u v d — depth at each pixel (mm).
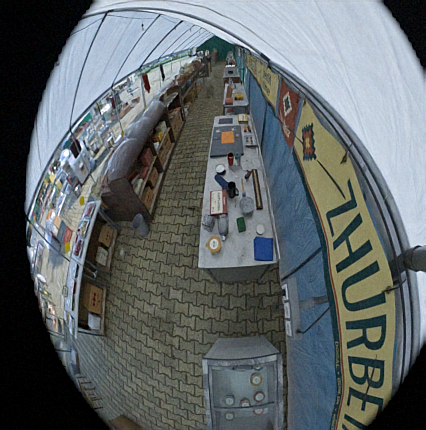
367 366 148
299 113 928
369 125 191
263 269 1173
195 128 3513
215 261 972
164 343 1200
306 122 703
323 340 579
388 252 233
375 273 248
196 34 5323
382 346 122
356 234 368
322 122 615
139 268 1677
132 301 1403
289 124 993
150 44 2254
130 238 1908
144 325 1268
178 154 2949
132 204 1747
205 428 585
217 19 439
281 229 1665
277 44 356
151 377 885
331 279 506
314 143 652
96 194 1573
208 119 3747
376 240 262
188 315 1438
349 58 100
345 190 445
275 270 1735
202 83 6244
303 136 779
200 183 2482
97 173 2978
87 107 1339
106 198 1560
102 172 2953
